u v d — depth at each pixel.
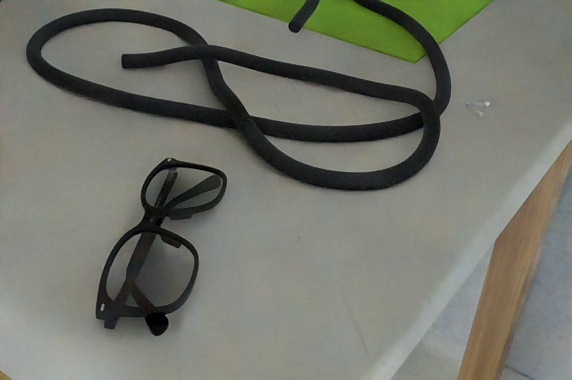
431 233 0.458
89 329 0.385
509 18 0.724
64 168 0.497
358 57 0.644
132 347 0.377
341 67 0.628
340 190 0.490
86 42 0.645
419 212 0.475
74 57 0.622
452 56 0.653
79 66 0.610
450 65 0.639
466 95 0.598
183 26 0.652
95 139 0.526
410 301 0.411
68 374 0.362
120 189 0.481
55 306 0.397
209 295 0.408
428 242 0.452
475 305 1.163
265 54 0.641
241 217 0.463
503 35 0.692
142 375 0.363
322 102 0.580
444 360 1.234
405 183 0.499
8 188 0.477
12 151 0.510
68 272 0.418
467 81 0.617
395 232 0.458
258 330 0.389
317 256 0.437
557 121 0.572
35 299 0.400
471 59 0.650
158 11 0.703
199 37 0.635
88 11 0.668
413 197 0.487
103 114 0.553
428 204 0.482
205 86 0.593
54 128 0.535
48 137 0.525
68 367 0.365
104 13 0.671
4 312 0.392
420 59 0.645
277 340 0.384
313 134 0.527
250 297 0.408
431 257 0.441
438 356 1.233
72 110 0.555
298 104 0.576
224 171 0.501
